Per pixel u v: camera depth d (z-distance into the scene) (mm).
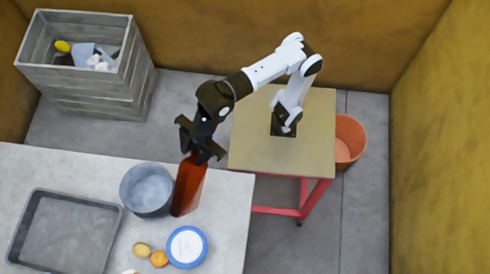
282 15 1809
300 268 1952
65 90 1976
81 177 1238
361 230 2024
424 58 1818
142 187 1205
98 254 1145
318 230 2023
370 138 2220
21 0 1948
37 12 1893
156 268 1134
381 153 2186
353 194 2096
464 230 1268
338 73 2191
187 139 941
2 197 1212
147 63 2165
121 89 1900
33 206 1179
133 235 1169
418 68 1881
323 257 1972
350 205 2073
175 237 1078
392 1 1637
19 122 2150
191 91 2335
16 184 1228
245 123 1304
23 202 1206
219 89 805
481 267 1135
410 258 1691
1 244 1157
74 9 1971
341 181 2123
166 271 1131
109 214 1189
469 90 1351
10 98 2045
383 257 1973
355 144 2093
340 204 2075
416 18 1710
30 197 1163
